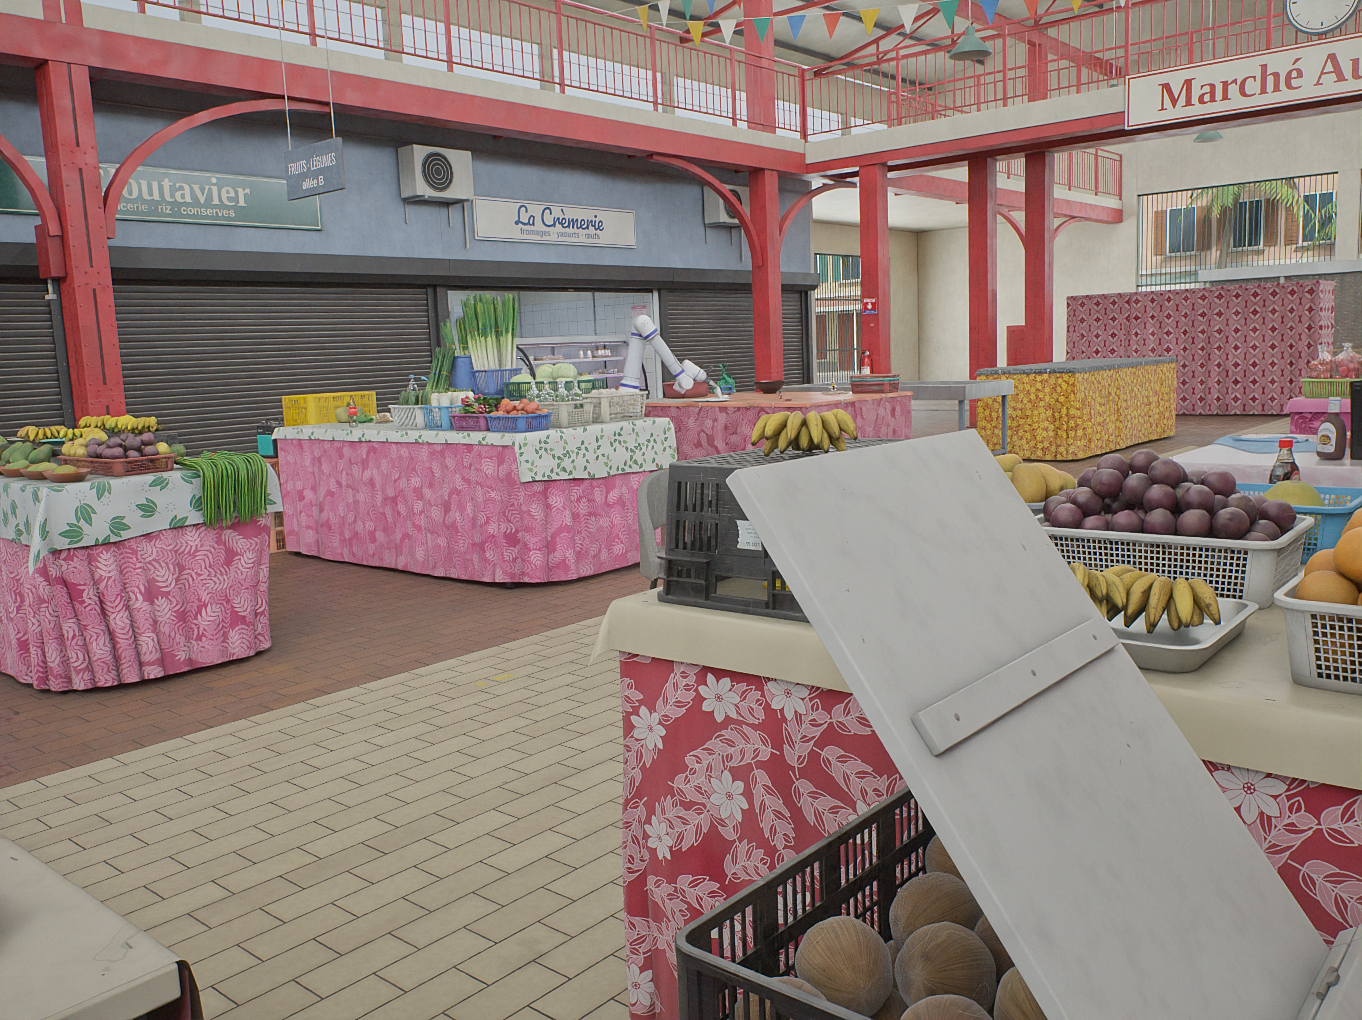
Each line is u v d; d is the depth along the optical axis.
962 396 10.120
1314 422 6.699
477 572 6.588
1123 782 1.190
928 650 1.106
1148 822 1.176
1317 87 12.263
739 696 1.918
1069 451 11.602
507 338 7.632
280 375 11.807
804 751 1.838
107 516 4.656
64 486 4.540
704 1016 1.150
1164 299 17.083
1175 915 1.110
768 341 16.412
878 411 8.951
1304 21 12.249
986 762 1.061
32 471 4.782
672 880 2.061
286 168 7.169
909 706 1.036
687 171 15.030
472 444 6.496
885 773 1.741
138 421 5.647
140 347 10.708
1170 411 13.711
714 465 1.965
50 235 9.109
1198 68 13.010
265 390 11.702
